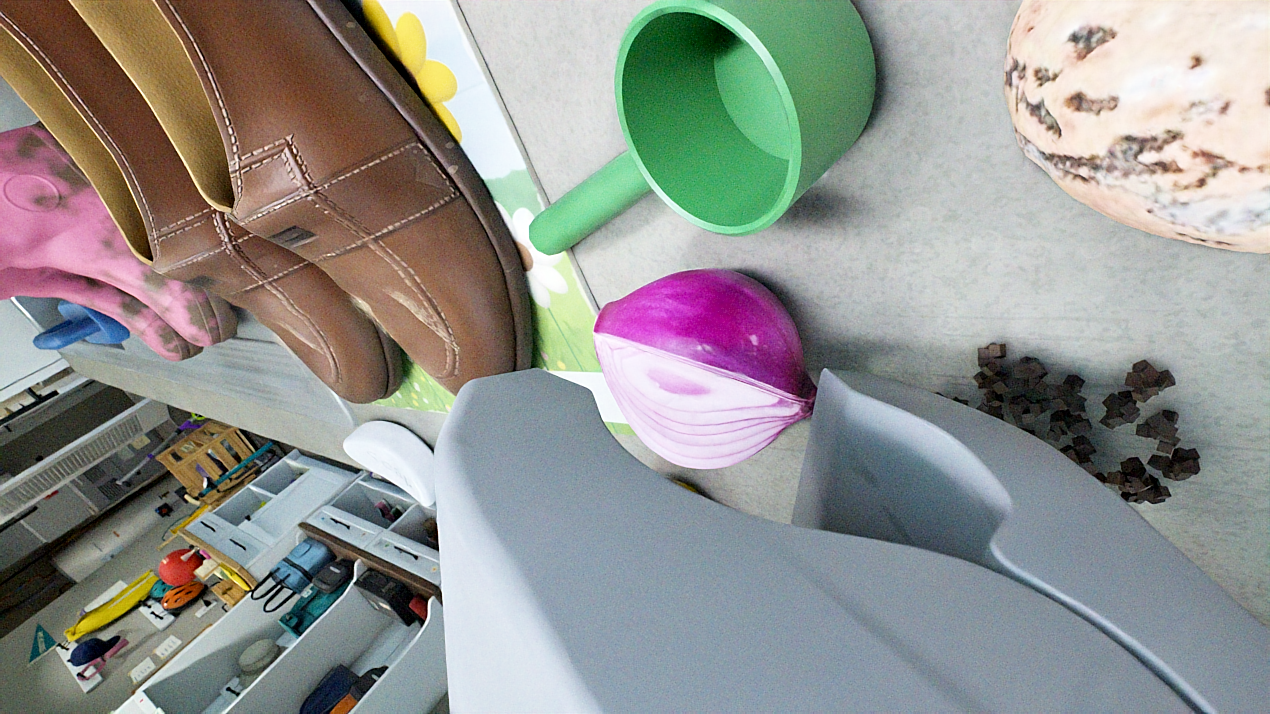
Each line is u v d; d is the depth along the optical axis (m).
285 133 0.228
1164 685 0.054
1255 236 0.100
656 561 0.064
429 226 0.259
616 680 0.050
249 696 2.746
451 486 0.076
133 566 4.539
